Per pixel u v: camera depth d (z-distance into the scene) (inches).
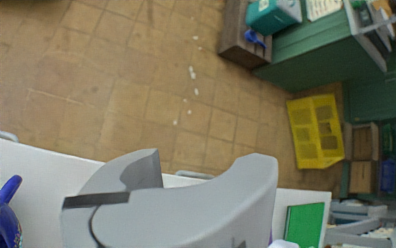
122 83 48.50
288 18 50.77
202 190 4.06
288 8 53.58
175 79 54.91
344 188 86.32
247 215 3.63
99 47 46.77
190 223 3.20
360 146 85.74
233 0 63.06
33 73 39.35
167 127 52.33
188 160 53.77
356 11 43.31
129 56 49.97
